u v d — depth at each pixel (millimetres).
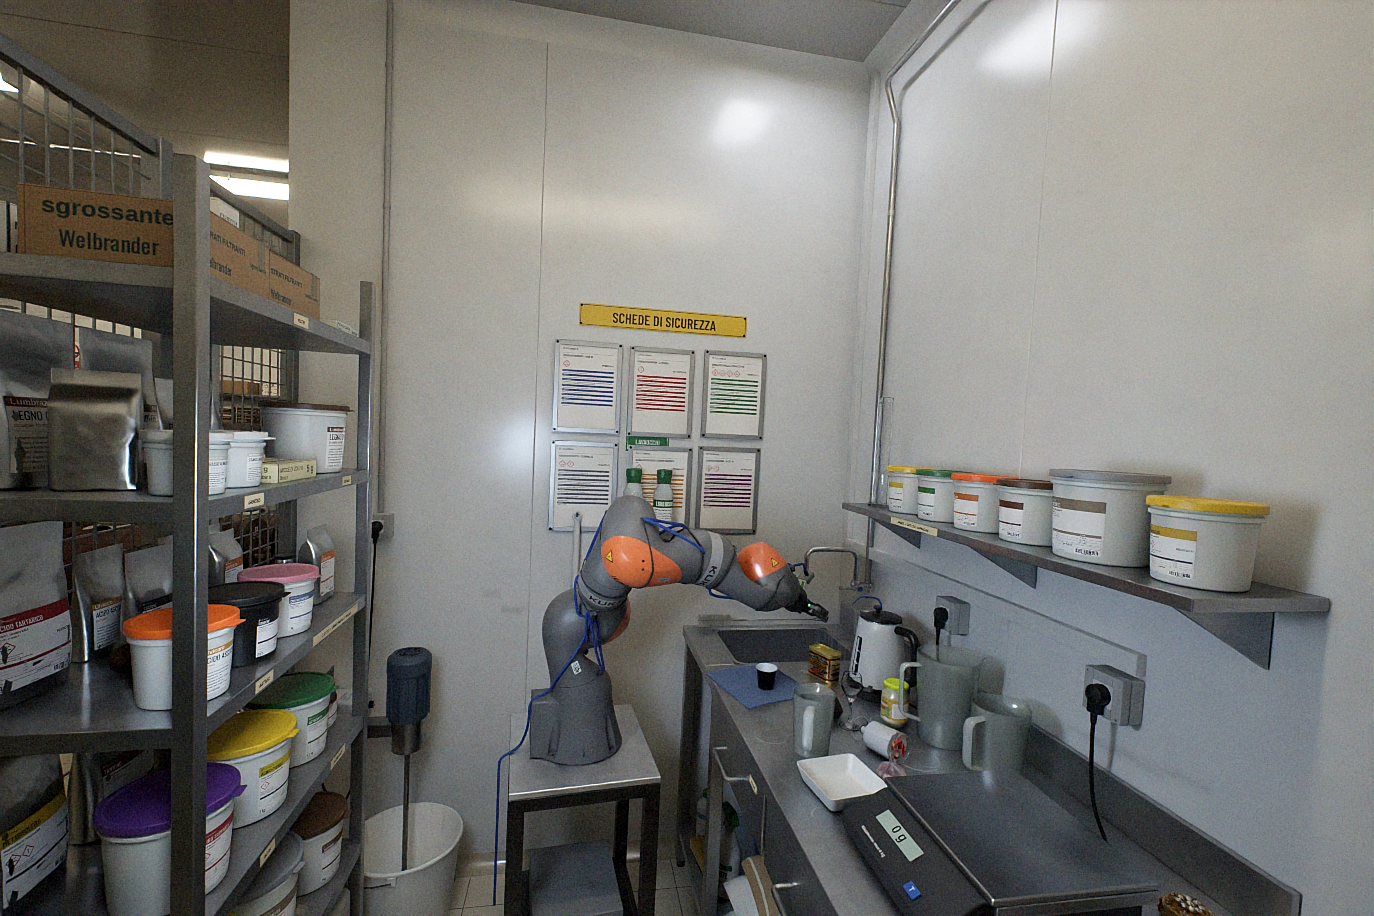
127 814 912
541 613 2179
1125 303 1183
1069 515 1049
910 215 1974
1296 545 891
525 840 2218
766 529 2317
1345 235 848
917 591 1853
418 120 2008
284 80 2509
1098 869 900
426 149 2018
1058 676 1310
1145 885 874
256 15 2111
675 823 2321
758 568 1512
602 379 2161
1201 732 1013
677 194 2179
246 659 1064
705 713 2317
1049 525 1179
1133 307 1166
